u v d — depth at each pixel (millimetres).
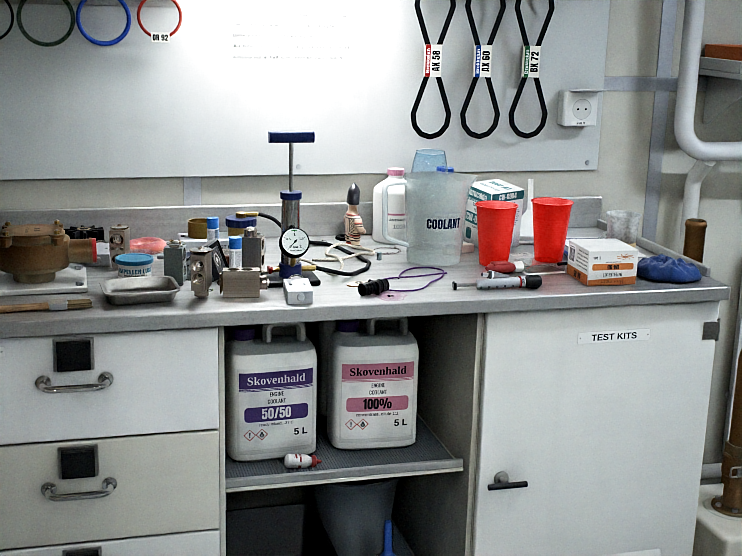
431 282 2275
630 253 2282
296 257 2192
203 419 2107
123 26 2447
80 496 2030
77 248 2166
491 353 2232
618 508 2407
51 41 2416
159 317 2009
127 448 2081
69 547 2101
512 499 2331
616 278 2289
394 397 2391
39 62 2421
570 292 2232
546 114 2718
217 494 2153
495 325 2218
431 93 2670
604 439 2353
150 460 2099
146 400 2068
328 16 2559
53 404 2023
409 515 2750
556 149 2792
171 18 2470
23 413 2013
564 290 2246
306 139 2180
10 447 2024
